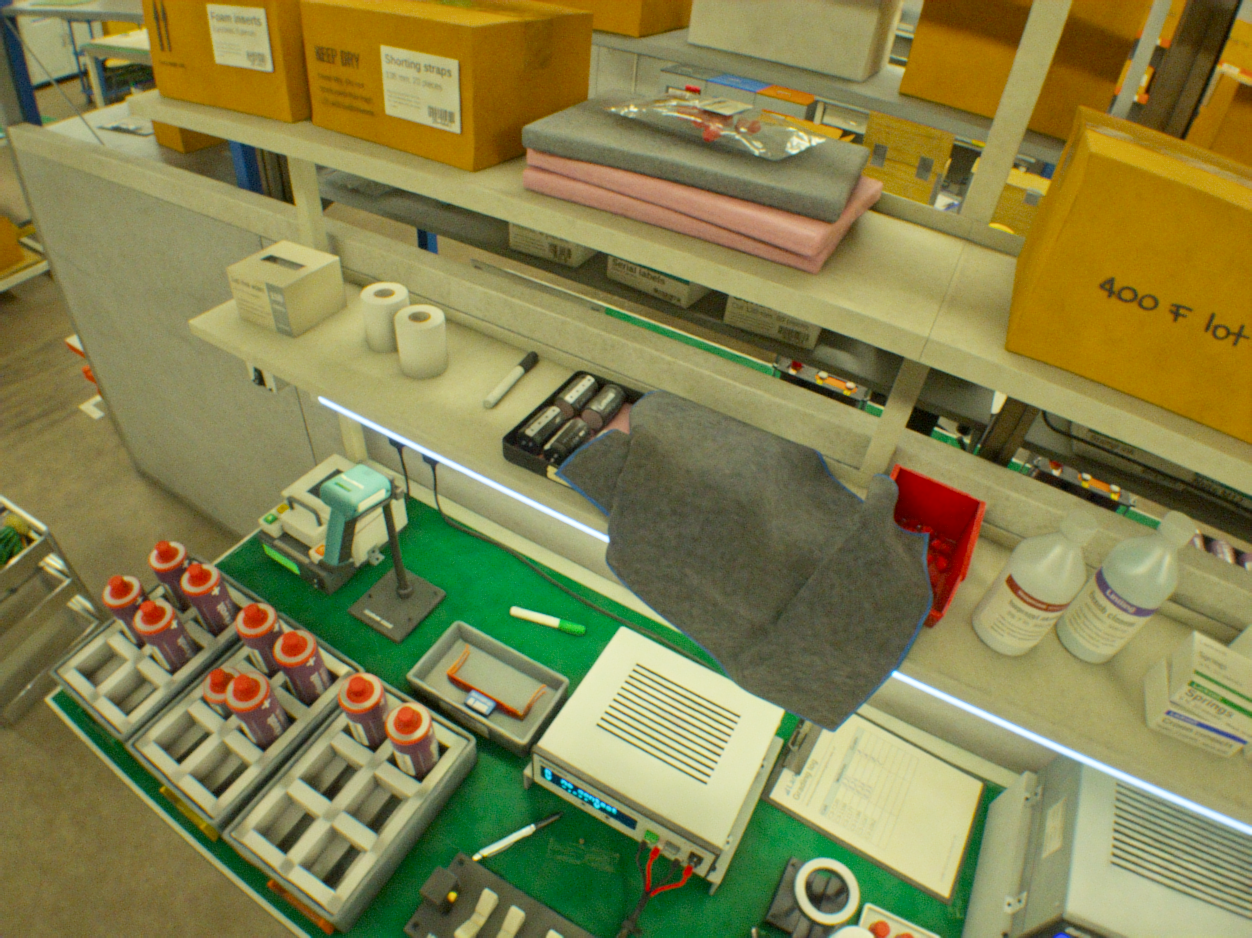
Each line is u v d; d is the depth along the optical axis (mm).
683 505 765
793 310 533
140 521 2260
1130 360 454
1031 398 481
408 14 580
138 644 1019
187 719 955
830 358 1005
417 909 845
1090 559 844
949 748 1119
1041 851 815
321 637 1145
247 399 1669
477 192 610
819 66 829
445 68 585
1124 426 458
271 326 1000
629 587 799
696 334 3583
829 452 948
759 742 932
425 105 619
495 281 1099
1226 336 412
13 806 1494
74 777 1591
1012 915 804
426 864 900
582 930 852
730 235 555
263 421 1691
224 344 983
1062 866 743
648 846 896
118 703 971
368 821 912
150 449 2240
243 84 707
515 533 1421
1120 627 662
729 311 1028
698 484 787
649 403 895
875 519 725
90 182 1488
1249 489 434
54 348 2936
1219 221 380
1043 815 862
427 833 932
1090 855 734
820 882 936
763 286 534
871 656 699
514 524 1404
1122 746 633
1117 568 647
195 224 1362
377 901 854
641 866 934
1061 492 860
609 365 1047
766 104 4908
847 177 561
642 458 792
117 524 2236
